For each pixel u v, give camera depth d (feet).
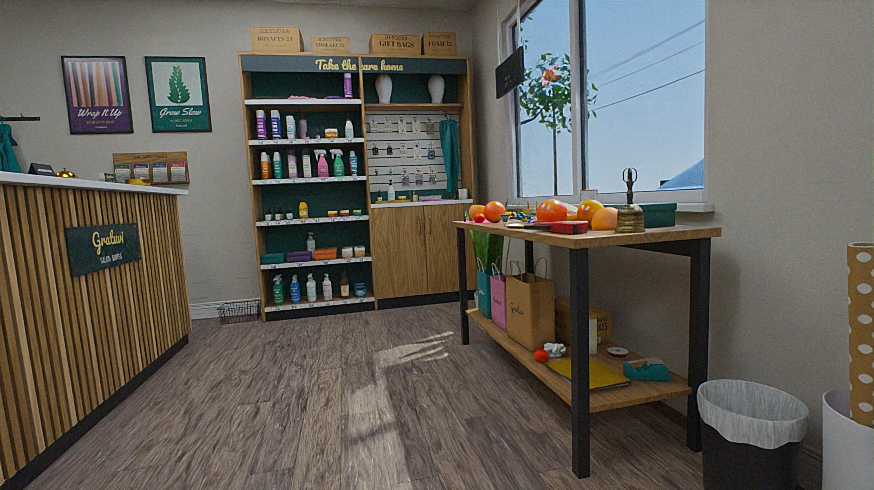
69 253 5.216
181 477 4.443
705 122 4.710
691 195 4.983
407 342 8.466
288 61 10.039
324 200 11.539
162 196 8.132
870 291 2.426
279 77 10.990
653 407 5.399
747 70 4.063
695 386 4.354
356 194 11.716
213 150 10.881
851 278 2.498
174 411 5.963
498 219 6.722
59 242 5.096
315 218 10.510
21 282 4.426
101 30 10.070
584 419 4.054
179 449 4.982
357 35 11.403
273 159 10.334
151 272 7.474
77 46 9.990
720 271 4.543
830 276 3.478
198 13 10.503
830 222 3.450
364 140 10.596
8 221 4.343
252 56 9.854
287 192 11.306
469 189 11.588
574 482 4.068
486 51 11.034
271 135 11.082
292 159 10.399
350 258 10.796
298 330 9.683
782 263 3.871
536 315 5.688
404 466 4.464
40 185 4.718
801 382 3.769
